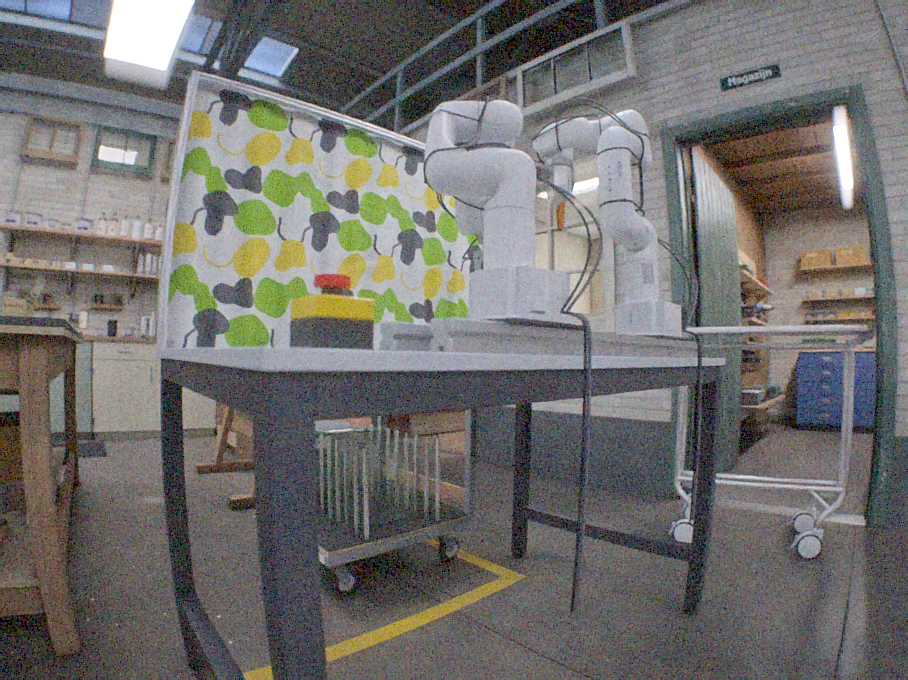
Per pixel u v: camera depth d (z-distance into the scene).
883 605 0.997
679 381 0.994
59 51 3.077
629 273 1.012
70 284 3.539
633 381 0.827
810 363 4.361
